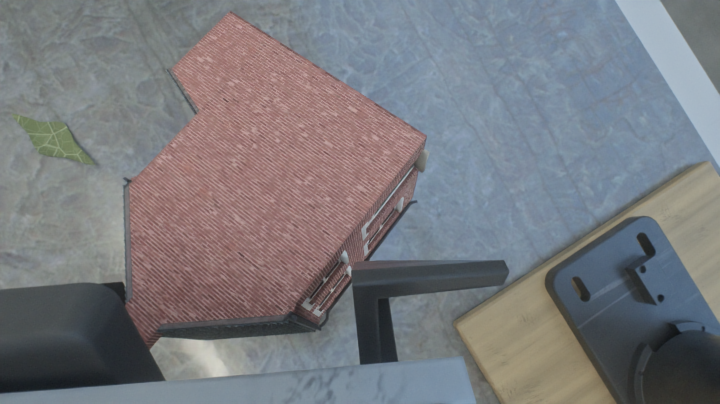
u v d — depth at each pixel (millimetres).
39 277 256
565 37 284
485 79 279
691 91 290
